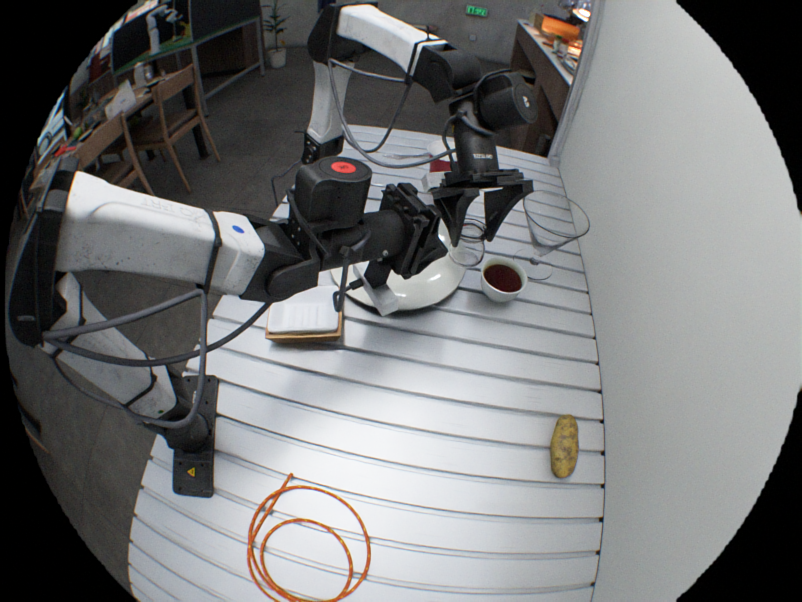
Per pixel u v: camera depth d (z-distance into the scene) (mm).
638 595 223
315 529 388
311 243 322
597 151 678
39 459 708
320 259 327
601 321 588
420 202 390
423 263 472
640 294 466
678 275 371
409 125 2556
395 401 510
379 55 4008
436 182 518
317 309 572
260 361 544
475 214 785
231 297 603
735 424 211
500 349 589
